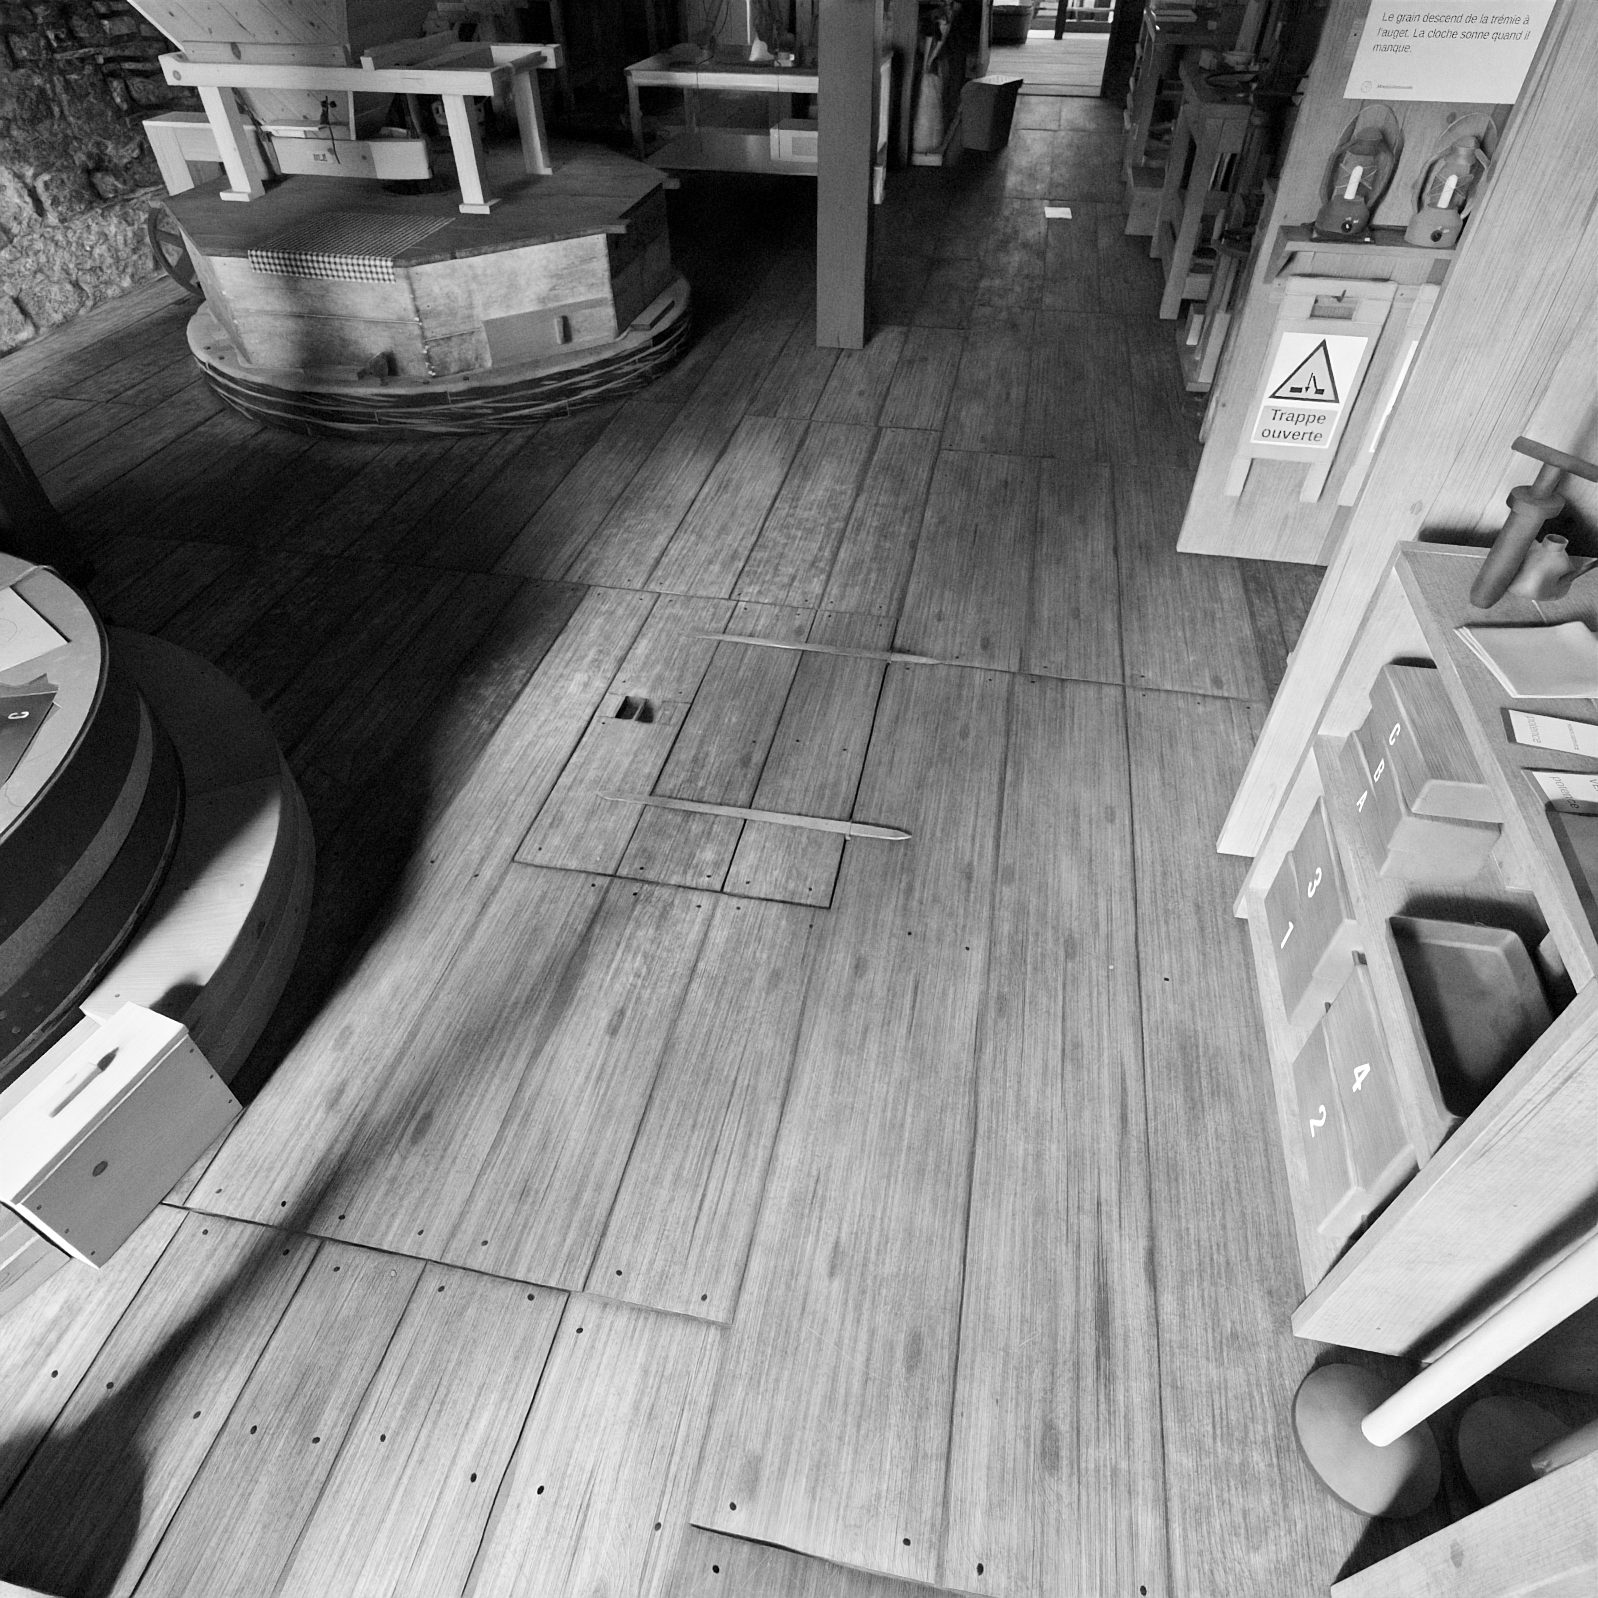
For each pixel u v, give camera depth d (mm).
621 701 2642
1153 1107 1794
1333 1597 1282
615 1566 1318
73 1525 1349
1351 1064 1504
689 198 6356
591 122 8085
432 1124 1773
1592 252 1370
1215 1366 1489
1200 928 2087
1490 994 1361
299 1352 1505
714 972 2010
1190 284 4632
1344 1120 1500
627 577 3086
